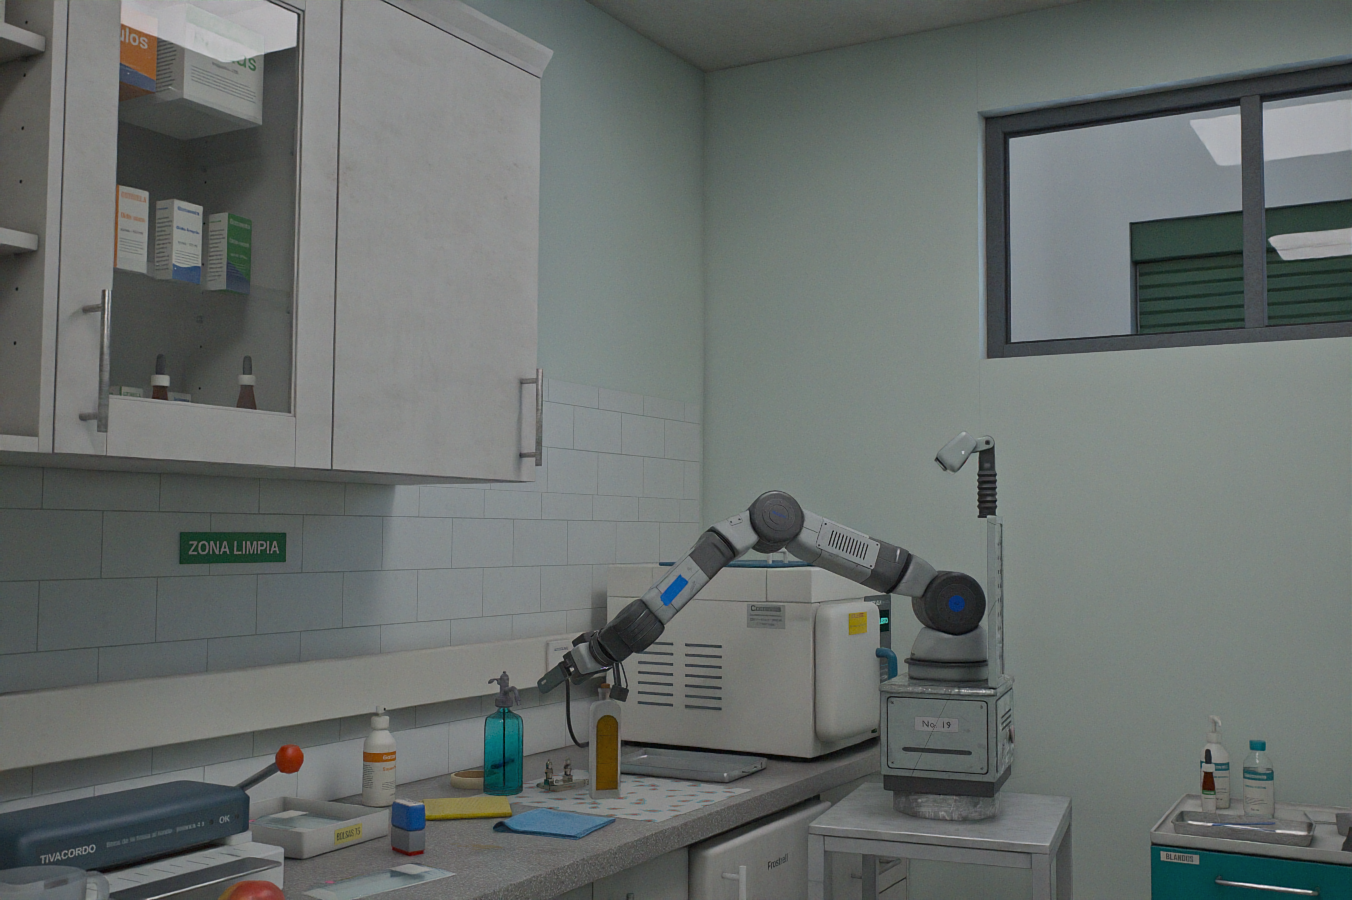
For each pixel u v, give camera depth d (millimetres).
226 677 2150
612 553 3205
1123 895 3014
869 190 3416
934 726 2405
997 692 2377
